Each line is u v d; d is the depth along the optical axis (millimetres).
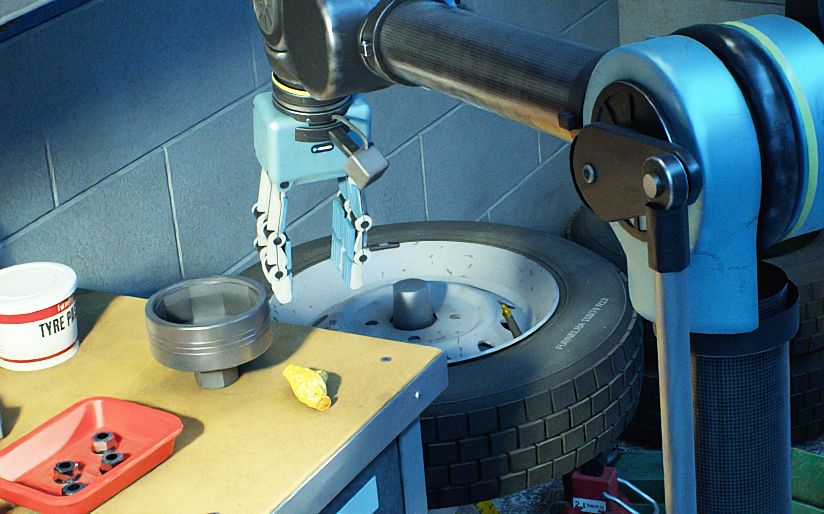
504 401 1928
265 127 1398
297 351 1704
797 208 869
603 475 2617
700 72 841
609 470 2628
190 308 1678
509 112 1047
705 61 847
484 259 2264
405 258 2292
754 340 898
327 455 1523
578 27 3386
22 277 1733
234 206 2428
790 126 843
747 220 854
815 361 3127
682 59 846
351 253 1492
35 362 1709
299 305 2210
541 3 3222
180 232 2323
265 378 1659
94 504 1460
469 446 1922
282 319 2159
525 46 1032
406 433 1690
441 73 1112
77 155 2109
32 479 1511
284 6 1281
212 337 1581
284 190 1428
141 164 2226
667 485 847
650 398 3152
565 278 2164
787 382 932
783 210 857
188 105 2297
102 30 2115
